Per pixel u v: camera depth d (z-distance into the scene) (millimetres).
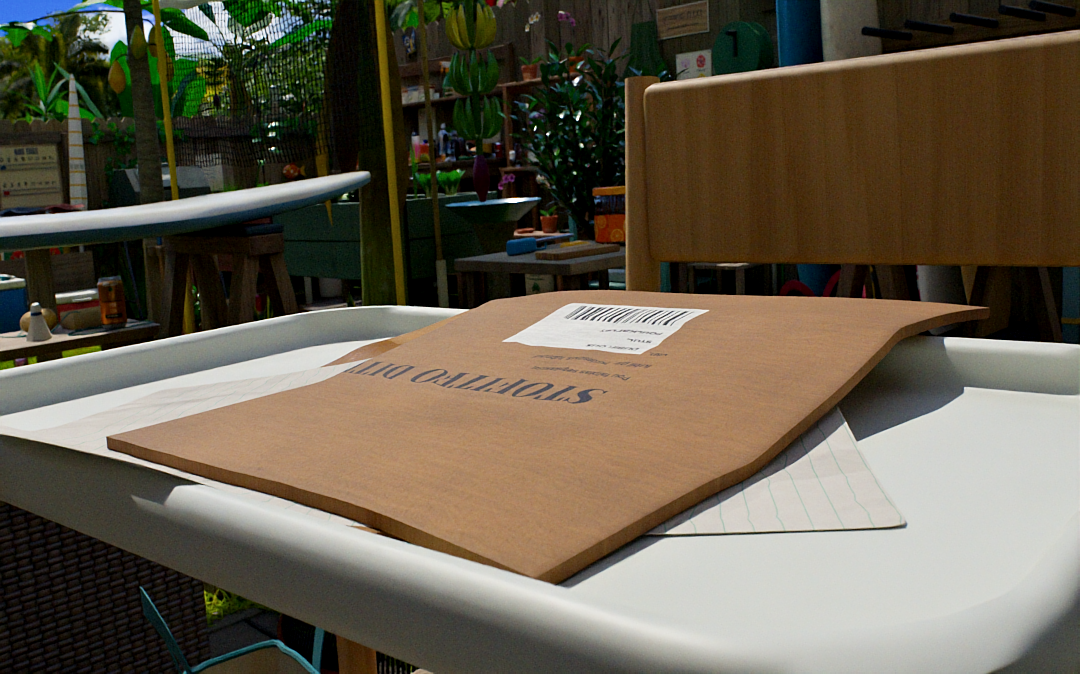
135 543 282
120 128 7417
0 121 6867
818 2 4806
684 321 419
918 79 605
